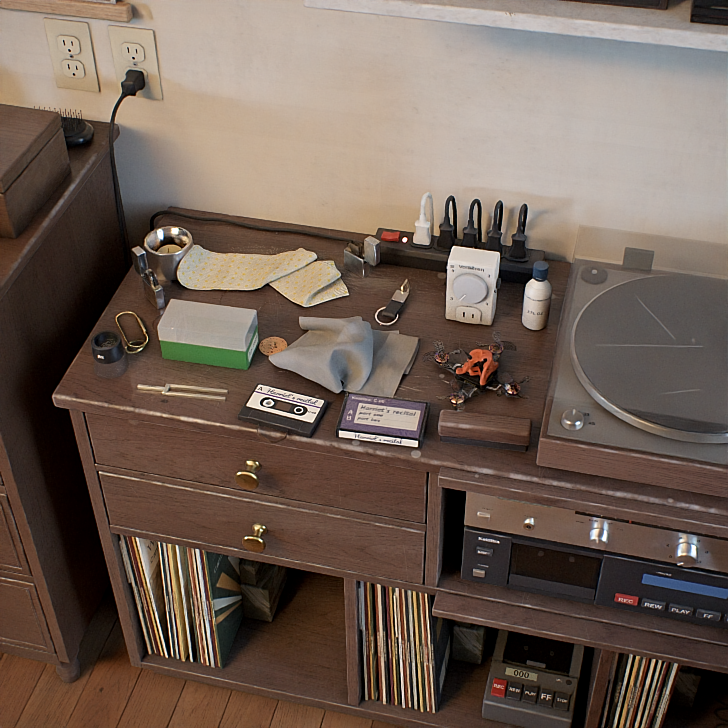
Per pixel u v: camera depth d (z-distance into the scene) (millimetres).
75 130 1794
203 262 1817
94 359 1635
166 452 1667
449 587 1724
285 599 2143
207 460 1657
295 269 1796
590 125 1689
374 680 1952
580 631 1673
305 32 1700
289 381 1636
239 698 2106
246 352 1633
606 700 1836
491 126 1728
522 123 1713
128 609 1954
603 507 1481
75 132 1791
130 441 1670
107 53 1802
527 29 1337
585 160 1728
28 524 1803
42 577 1887
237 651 2066
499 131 1730
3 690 2122
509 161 1759
